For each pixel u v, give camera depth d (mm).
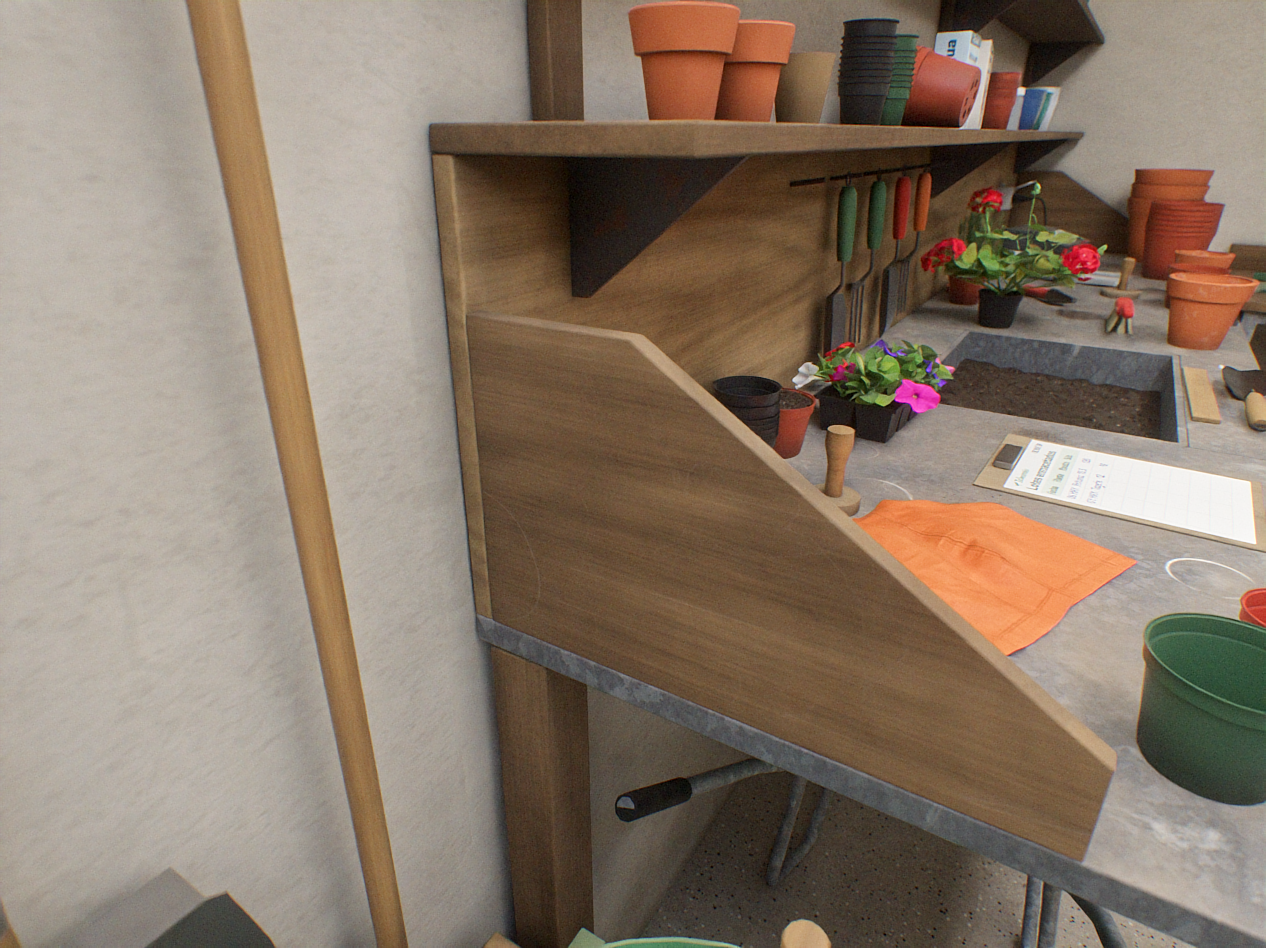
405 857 749
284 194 494
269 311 438
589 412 587
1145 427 1510
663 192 649
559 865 840
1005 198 2759
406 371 614
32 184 381
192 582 499
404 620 675
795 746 593
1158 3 2747
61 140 387
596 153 507
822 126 637
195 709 520
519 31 638
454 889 833
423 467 654
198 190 449
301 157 499
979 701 495
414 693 707
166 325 450
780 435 1090
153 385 451
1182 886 481
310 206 512
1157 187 2678
